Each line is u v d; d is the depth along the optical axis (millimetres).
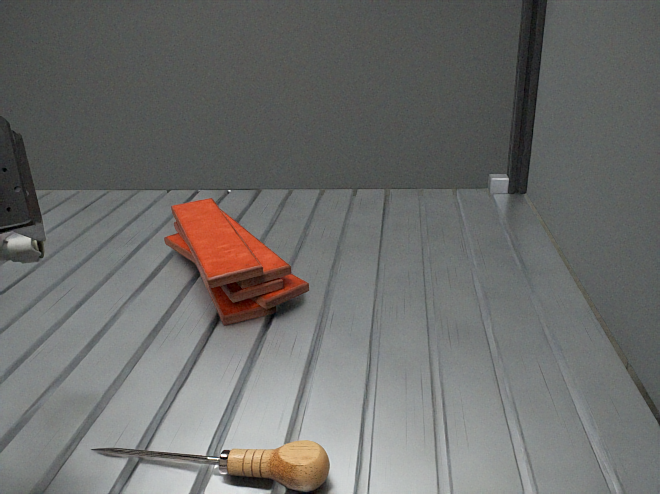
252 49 903
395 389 482
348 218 889
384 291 641
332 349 540
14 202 360
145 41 918
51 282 699
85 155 1017
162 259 748
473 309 597
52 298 660
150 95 955
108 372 522
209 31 899
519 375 492
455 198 953
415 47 874
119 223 879
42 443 440
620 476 387
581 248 636
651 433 422
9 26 933
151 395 488
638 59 486
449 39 863
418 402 465
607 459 405
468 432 431
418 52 877
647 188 466
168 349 552
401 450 417
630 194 500
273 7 873
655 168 451
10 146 363
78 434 453
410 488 385
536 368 500
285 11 873
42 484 408
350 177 977
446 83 892
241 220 868
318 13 869
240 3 876
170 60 926
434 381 508
